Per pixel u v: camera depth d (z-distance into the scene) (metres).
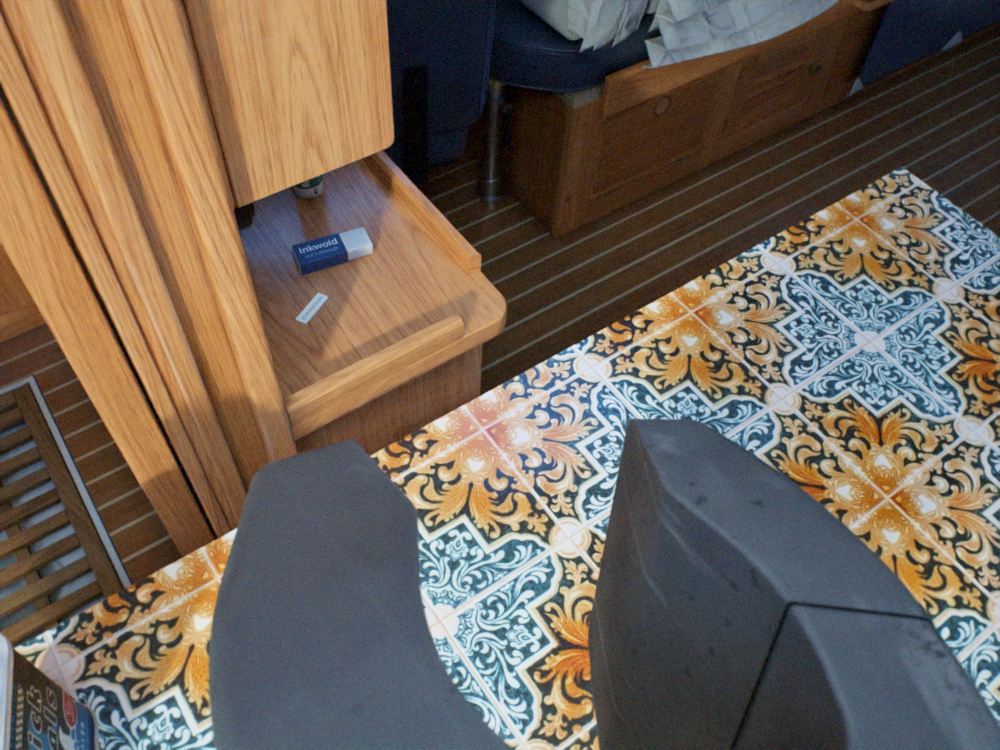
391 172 0.714
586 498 0.512
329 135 0.447
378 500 0.120
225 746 0.083
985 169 2.083
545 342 1.699
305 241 0.688
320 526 0.114
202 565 0.477
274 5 0.377
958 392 0.571
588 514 0.506
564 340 1.704
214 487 0.583
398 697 0.088
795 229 0.659
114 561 1.390
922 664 0.094
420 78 1.195
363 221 0.704
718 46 1.599
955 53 2.387
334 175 0.737
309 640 0.094
